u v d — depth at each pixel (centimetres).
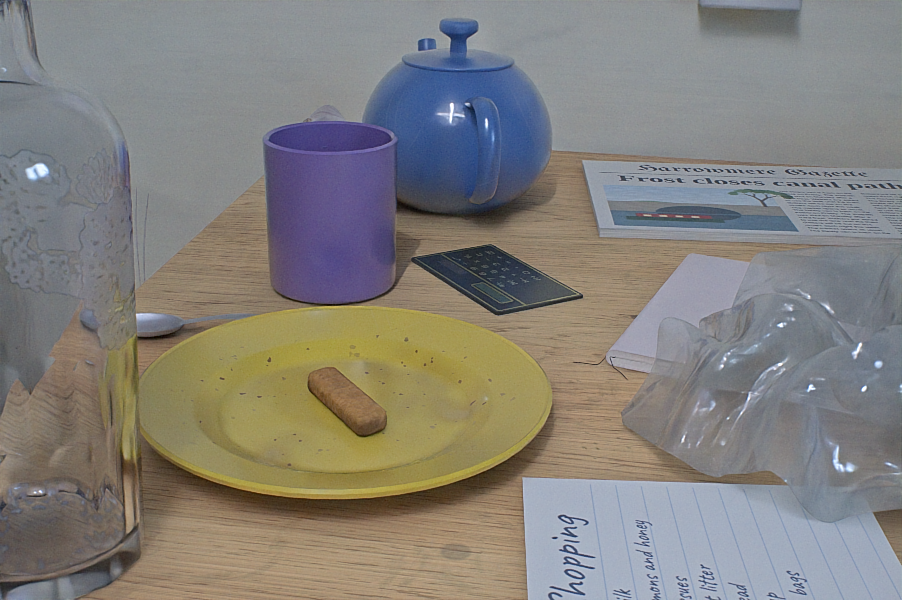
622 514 47.9
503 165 83.1
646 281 74.9
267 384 58.3
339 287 69.0
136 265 119.5
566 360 63.1
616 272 76.3
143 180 115.9
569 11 103.8
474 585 43.8
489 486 50.6
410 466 49.5
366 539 46.5
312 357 61.1
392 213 70.1
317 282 68.9
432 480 47.1
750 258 79.6
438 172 82.6
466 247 80.3
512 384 56.7
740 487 50.0
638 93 105.7
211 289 71.7
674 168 98.6
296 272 69.1
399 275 74.8
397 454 51.9
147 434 50.0
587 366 62.5
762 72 103.4
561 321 68.3
